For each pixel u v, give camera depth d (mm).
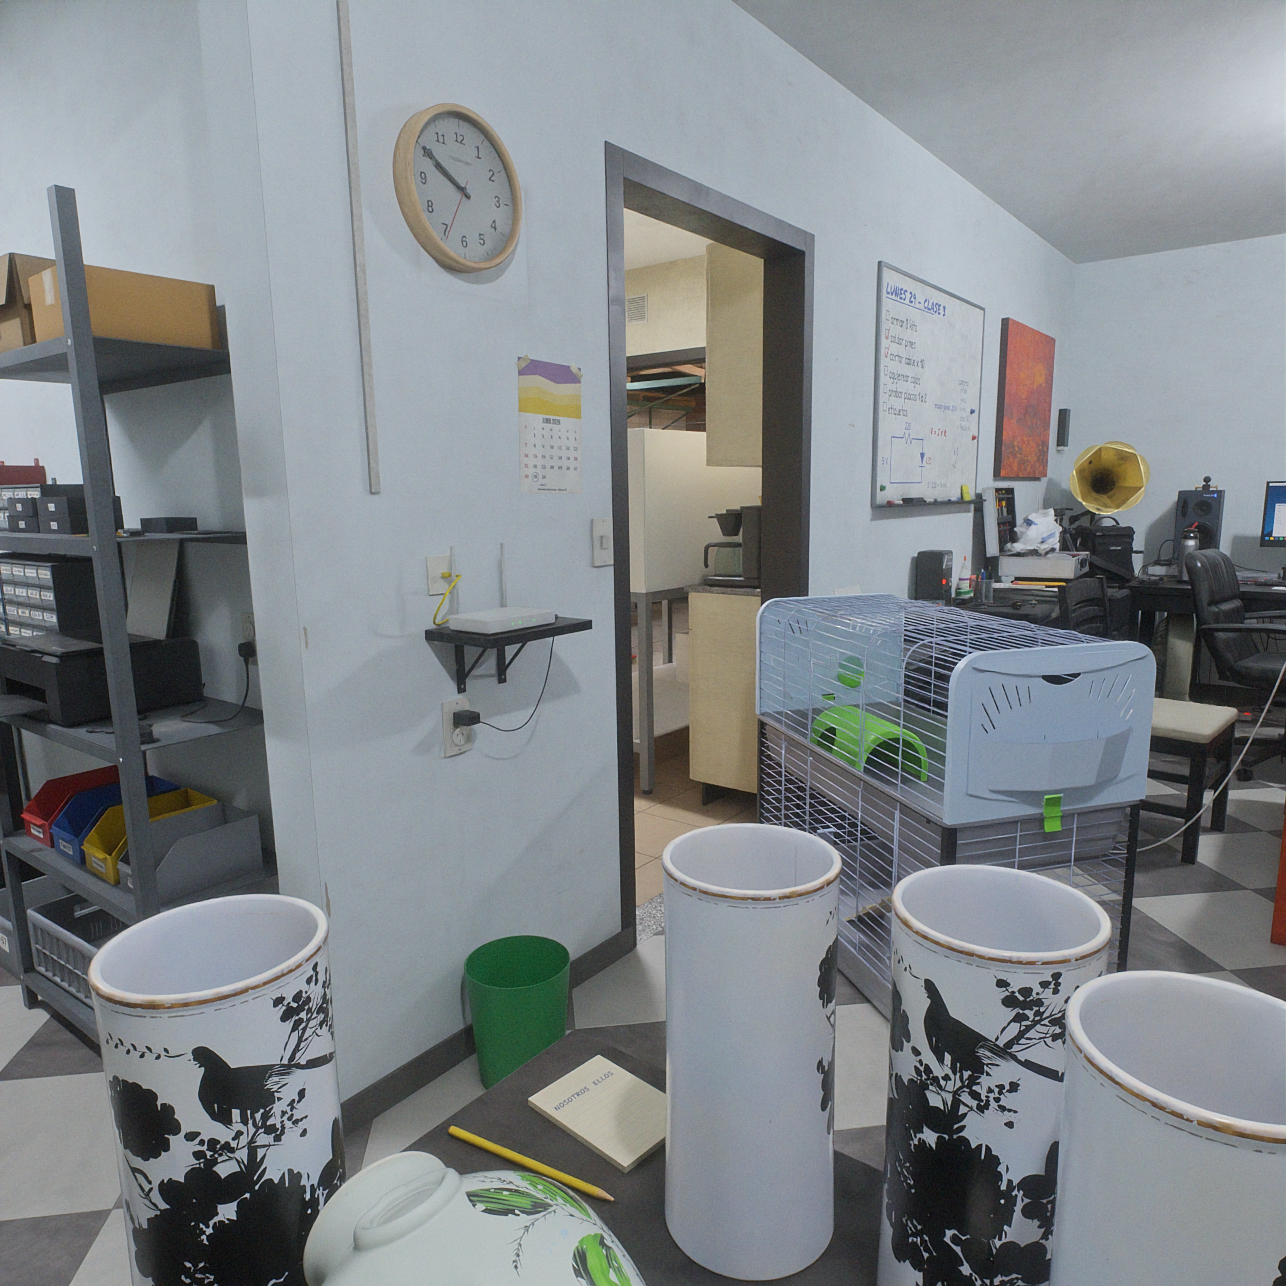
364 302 1679
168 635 2151
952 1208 527
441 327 1835
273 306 1551
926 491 3963
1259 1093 450
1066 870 3050
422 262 1783
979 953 493
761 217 2724
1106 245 5145
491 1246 425
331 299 1636
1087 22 2650
